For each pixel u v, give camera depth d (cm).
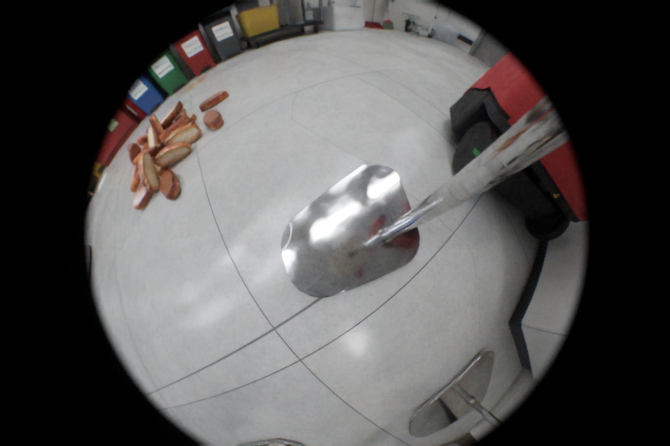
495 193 35.8
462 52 119.0
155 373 19.3
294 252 29.7
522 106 9.7
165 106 56.6
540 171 13.5
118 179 40.1
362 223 31.1
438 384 23.4
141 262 29.2
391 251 29.9
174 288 28.2
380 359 26.1
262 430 19.0
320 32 85.2
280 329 27.5
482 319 27.1
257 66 56.7
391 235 25.4
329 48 62.8
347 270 29.0
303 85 46.5
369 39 75.5
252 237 31.9
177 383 20.1
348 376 25.1
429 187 35.2
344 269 29.1
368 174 33.7
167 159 33.7
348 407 22.7
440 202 11.5
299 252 29.7
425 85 50.3
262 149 37.6
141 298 26.2
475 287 29.3
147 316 24.9
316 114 41.0
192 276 29.3
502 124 15.5
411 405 22.1
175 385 19.7
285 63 55.2
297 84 46.9
